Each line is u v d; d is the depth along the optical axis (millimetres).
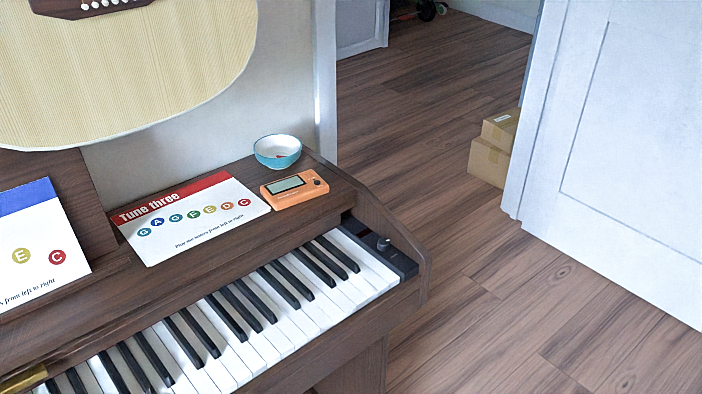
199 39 684
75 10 572
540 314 1775
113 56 624
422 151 2592
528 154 1996
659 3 1434
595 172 1790
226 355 752
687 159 1548
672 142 1562
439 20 4133
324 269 891
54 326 689
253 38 735
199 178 960
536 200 2008
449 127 2784
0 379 655
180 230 839
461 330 1719
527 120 1955
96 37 604
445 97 3064
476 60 3503
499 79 3268
